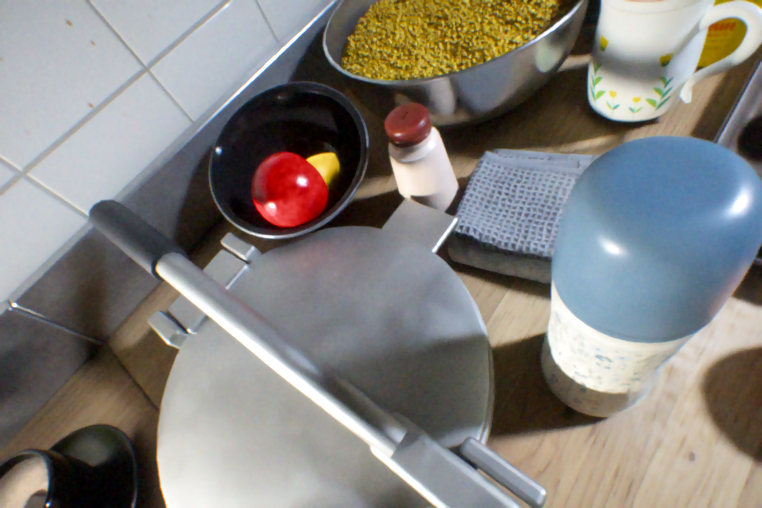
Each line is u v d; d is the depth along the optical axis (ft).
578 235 0.447
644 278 0.406
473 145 1.434
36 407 1.380
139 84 1.309
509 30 1.266
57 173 1.234
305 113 1.410
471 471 0.693
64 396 1.397
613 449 0.844
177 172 1.438
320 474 0.843
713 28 1.189
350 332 0.997
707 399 0.841
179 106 1.430
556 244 0.530
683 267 0.383
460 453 0.795
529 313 1.052
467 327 0.927
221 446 0.946
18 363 1.285
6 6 1.020
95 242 1.321
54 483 0.975
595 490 0.818
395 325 0.973
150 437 1.204
